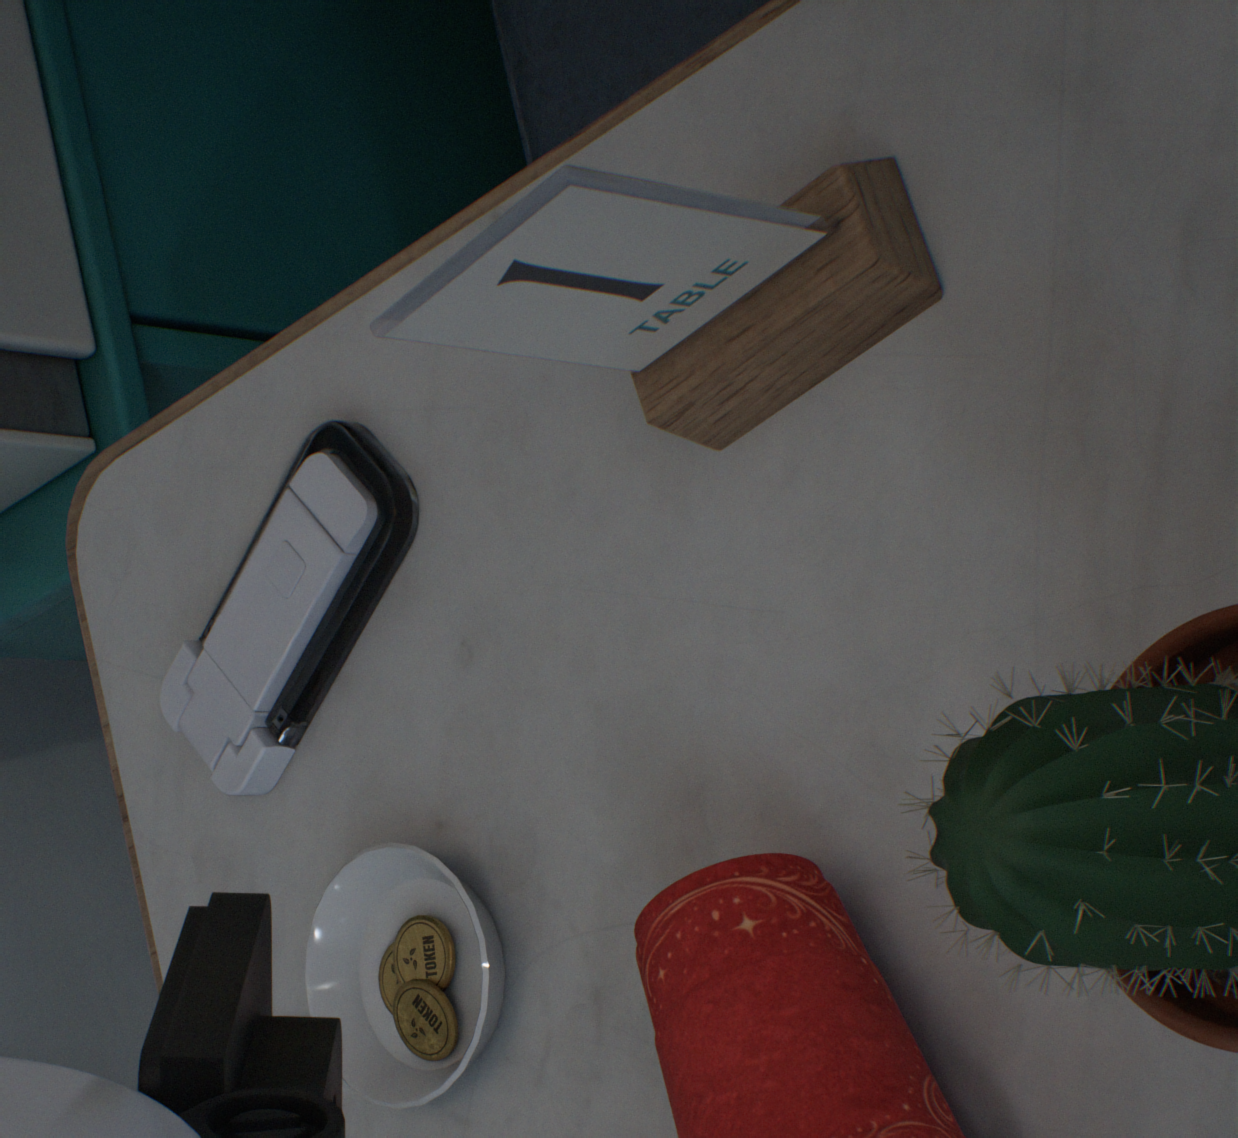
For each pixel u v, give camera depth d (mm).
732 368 798
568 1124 874
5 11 1247
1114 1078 746
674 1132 846
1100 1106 749
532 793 883
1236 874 588
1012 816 567
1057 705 596
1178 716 597
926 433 783
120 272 1240
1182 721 583
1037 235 759
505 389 889
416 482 915
